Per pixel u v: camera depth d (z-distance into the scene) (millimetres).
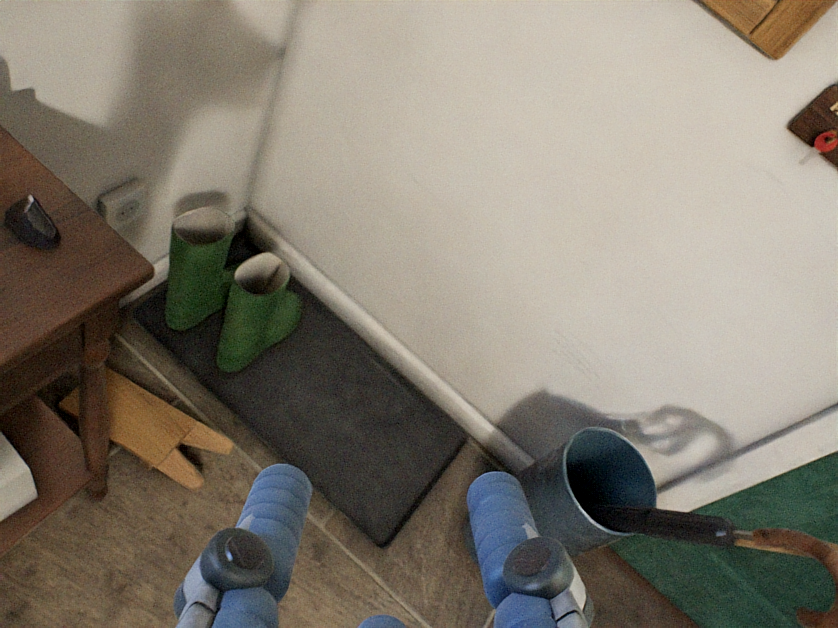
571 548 1229
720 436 1230
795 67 832
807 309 999
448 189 1270
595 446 1302
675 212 1032
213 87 1197
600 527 1130
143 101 1068
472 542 1455
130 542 1235
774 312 1032
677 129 959
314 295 1700
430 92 1168
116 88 996
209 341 1512
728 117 910
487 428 1604
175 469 1268
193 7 1006
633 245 1108
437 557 1448
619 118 999
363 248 1514
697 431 1254
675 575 1537
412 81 1177
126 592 1190
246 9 1114
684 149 969
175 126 1188
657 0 879
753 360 1100
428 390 1651
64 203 670
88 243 656
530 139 1106
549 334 1332
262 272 1321
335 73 1268
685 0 860
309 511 1396
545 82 1034
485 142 1161
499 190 1202
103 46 916
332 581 1336
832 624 782
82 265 641
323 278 1653
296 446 1456
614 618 1531
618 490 1310
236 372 1457
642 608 1573
